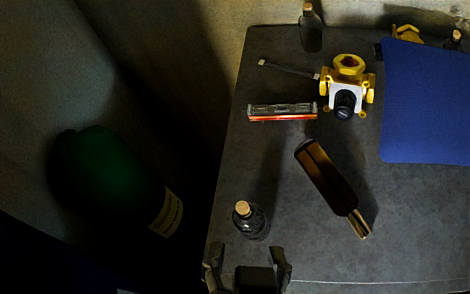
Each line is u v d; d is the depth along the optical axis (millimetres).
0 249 308
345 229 445
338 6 586
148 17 692
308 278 427
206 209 1510
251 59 622
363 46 580
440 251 391
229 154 541
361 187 466
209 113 1020
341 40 598
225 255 468
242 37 715
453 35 436
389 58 468
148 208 720
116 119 875
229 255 467
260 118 537
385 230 429
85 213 755
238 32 703
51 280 385
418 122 443
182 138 1196
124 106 908
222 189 516
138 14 685
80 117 731
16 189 541
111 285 536
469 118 416
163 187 796
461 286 385
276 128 543
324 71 514
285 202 484
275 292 167
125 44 783
